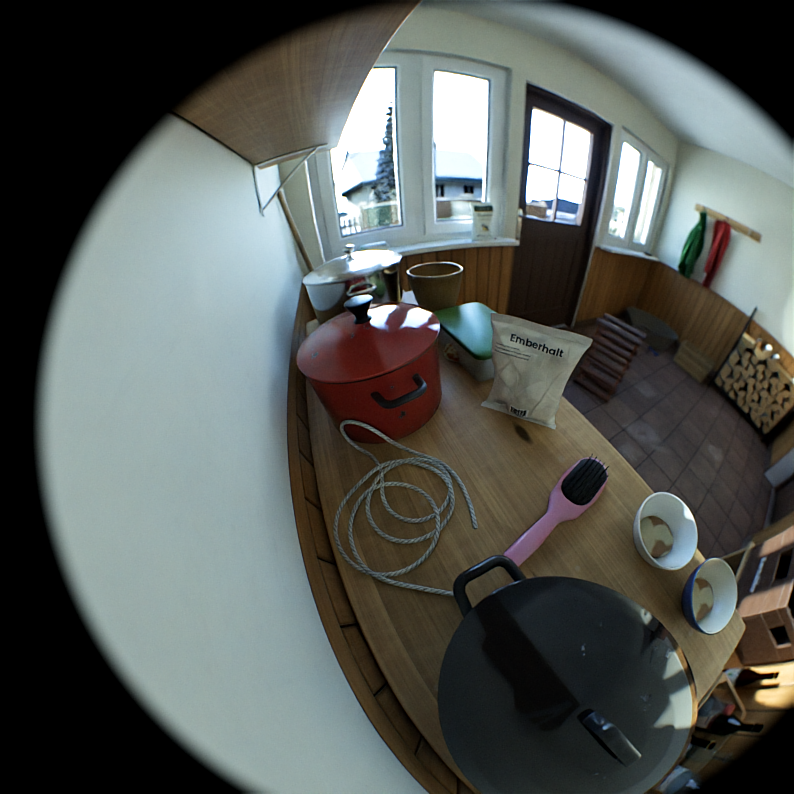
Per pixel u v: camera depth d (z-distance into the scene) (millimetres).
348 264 480
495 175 966
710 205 1044
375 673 185
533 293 1875
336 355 299
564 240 1585
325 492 347
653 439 1406
